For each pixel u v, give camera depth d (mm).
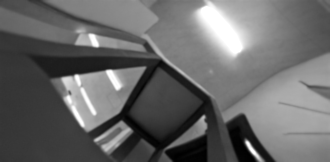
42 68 85
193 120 442
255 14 1621
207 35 2040
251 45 1752
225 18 1840
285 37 1544
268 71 1703
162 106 514
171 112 505
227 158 116
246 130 437
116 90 2947
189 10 2049
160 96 509
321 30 1441
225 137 173
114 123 483
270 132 915
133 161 438
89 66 147
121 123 3111
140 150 526
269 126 968
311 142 746
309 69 1333
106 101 3163
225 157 116
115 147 437
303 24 1474
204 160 485
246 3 1637
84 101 3657
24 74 60
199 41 2112
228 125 468
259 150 428
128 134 578
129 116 587
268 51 1650
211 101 360
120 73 2813
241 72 1924
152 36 2396
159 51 2309
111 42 2774
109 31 1071
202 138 520
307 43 1491
